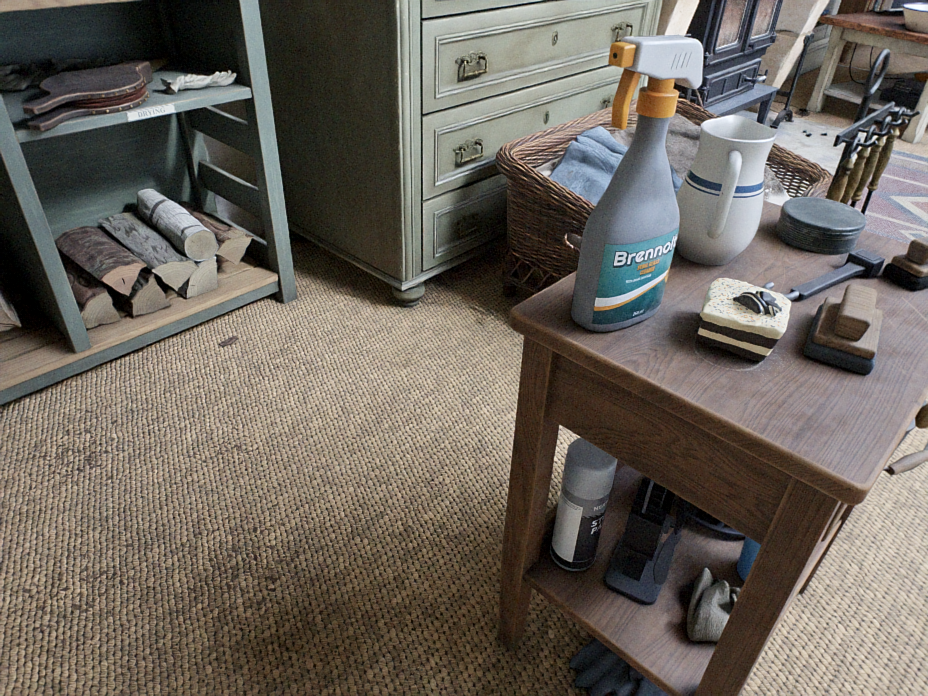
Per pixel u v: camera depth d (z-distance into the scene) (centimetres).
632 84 54.4
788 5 318.2
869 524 128.5
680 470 66.3
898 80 369.9
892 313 72.4
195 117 179.7
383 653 104.1
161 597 110.8
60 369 147.8
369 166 167.9
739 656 70.0
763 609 65.1
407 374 161.5
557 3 176.2
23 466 133.3
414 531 123.4
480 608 111.0
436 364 165.1
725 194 70.6
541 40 177.6
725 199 70.9
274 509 126.5
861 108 127.3
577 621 89.0
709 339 64.8
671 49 54.1
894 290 76.5
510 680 101.3
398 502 128.9
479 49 162.2
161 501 127.2
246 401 151.5
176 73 159.5
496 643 106.1
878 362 64.9
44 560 115.9
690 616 87.4
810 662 105.4
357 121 163.9
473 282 198.6
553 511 96.7
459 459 138.8
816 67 442.3
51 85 132.3
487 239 197.3
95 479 131.1
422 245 177.9
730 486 62.8
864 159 126.9
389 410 150.6
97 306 154.1
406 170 161.2
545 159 201.9
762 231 88.2
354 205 179.1
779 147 198.9
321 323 178.2
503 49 168.4
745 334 62.9
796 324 69.9
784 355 65.3
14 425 142.7
